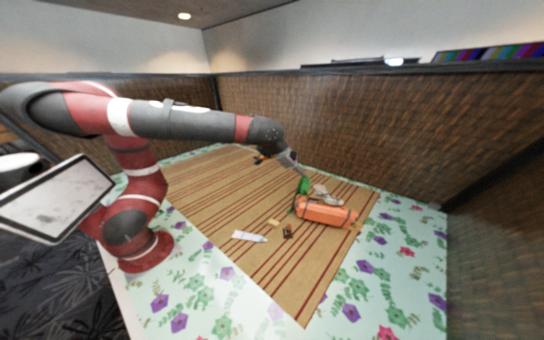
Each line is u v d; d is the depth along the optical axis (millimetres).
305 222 811
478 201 689
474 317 419
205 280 588
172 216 863
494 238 513
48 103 242
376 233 748
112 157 1182
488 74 544
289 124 1182
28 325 984
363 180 1071
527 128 558
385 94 742
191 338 458
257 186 1084
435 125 698
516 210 508
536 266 374
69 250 1413
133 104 276
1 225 273
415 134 759
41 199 333
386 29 2423
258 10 3323
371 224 794
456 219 743
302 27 3062
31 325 984
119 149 470
